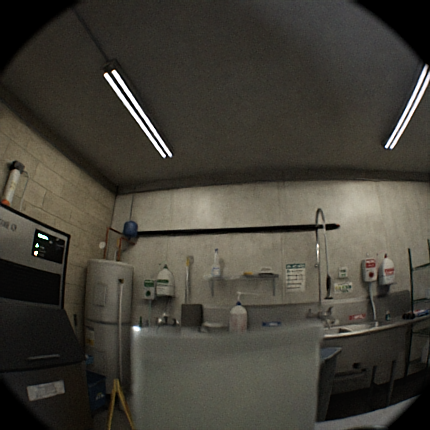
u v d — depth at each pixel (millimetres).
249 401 169
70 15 746
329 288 1695
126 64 1255
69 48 1000
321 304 1996
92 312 1993
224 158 2443
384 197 2264
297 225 2355
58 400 841
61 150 1948
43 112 1537
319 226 2301
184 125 1942
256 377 185
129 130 1970
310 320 2037
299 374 200
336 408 1553
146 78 1405
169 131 2017
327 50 1074
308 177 2537
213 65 1320
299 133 1966
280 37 1052
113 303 2073
